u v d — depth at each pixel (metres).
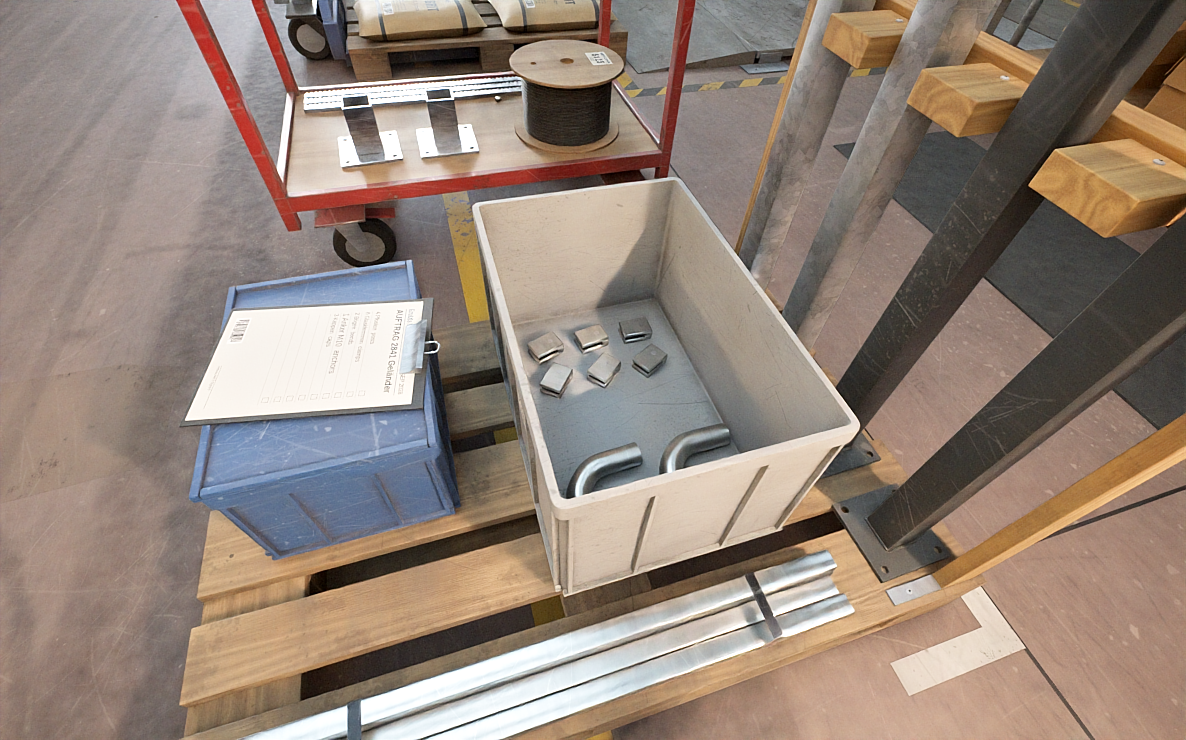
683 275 1.066
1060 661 0.923
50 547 0.972
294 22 2.258
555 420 1.013
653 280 1.199
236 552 0.840
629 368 1.104
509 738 0.691
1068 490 0.629
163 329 1.322
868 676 0.895
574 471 0.945
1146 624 0.970
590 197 0.983
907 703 0.872
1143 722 0.870
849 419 0.667
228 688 0.723
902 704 0.871
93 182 1.710
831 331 1.421
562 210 0.986
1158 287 0.469
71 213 1.603
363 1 2.232
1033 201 0.593
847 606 0.799
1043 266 1.637
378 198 1.293
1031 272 1.613
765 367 0.835
